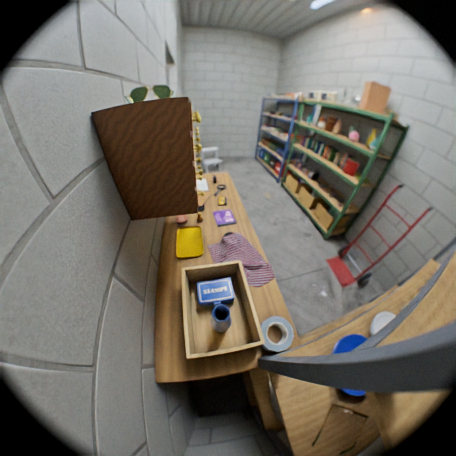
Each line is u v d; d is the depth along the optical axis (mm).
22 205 105
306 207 2309
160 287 618
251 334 494
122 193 394
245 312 557
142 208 448
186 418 450
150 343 425
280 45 2244
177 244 800
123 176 361
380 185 1361
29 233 116
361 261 1682
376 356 78
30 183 116
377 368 70
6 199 81
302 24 1403
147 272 560
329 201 1783
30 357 67
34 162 119
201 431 445
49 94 112
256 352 452
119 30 219
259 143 3688
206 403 706
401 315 135
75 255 206
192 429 447
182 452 250
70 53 114
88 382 134
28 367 58
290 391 281
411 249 1046
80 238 225
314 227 2141
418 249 968
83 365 144
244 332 499
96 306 233
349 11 696
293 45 1952
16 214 96
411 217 1036
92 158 264
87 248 242
